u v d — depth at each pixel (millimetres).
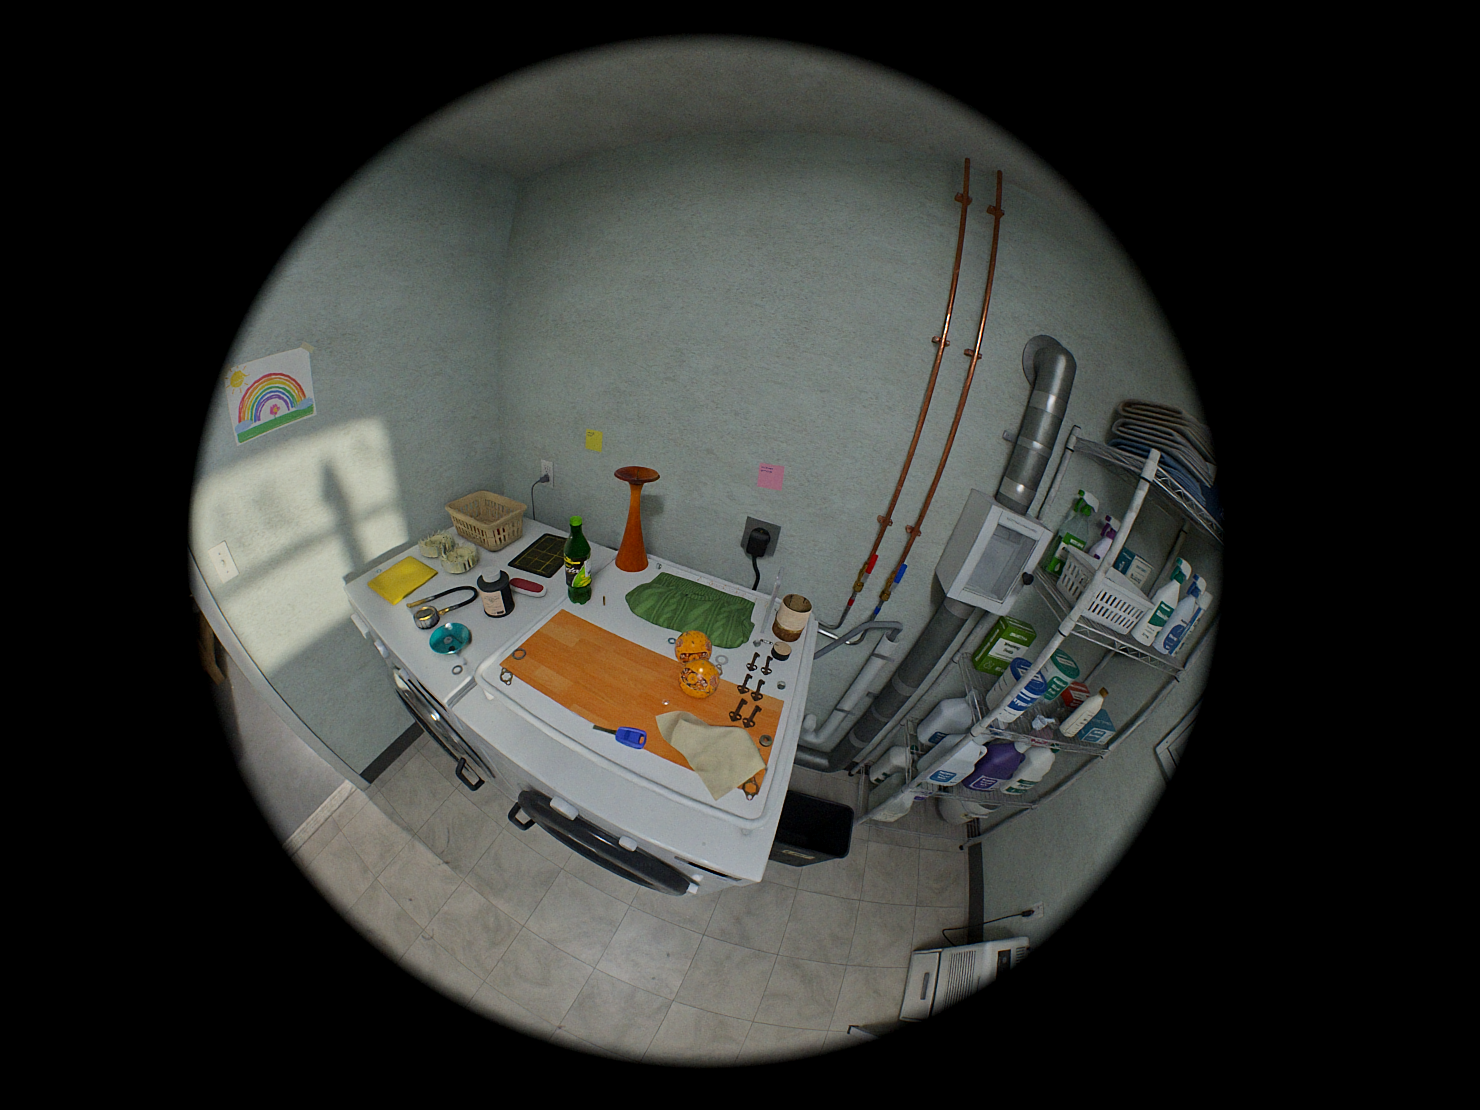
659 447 1077
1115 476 541
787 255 684
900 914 776
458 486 1191
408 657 603
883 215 538
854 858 1048
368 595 715
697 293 812
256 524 420
